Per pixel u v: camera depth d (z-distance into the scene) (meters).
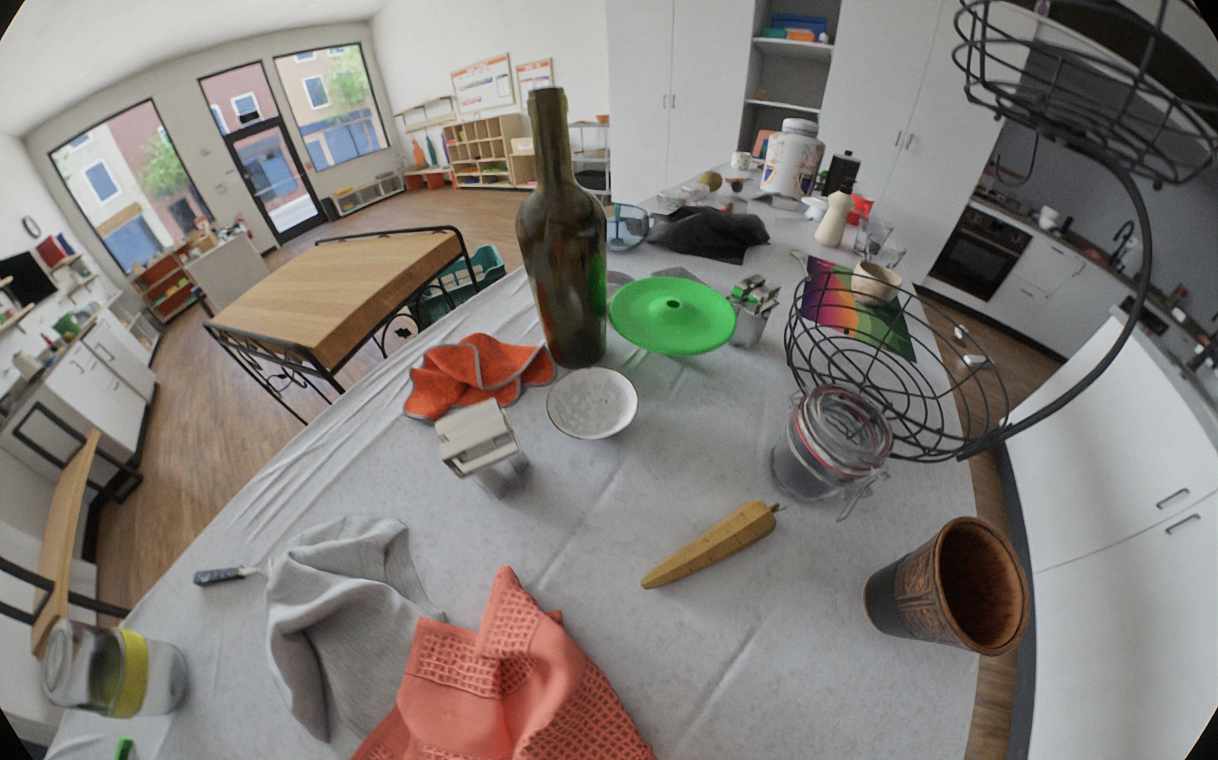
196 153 2.074
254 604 0.164
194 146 2.002
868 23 0.968
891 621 0.140
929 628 0.107
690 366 0.369
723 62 1.609
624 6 1.575
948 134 1.113
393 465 0.282
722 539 0.207
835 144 1.607
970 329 1.594
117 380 0.954
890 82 1.138
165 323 2.395
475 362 0.342
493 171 3.999
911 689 0.120
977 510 0.776
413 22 2.814
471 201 3.808
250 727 0.090
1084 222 0.923
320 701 0.120
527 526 0.243
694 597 0.199
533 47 2.605
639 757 0.113
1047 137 0.085
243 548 0.198
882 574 0.168
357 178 4.543
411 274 0.652
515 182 3.807
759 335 0.384
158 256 2.084
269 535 0.213
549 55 2.615
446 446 0.202
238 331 0.476
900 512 0.221
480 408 0.225
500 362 0.355
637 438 0.303
